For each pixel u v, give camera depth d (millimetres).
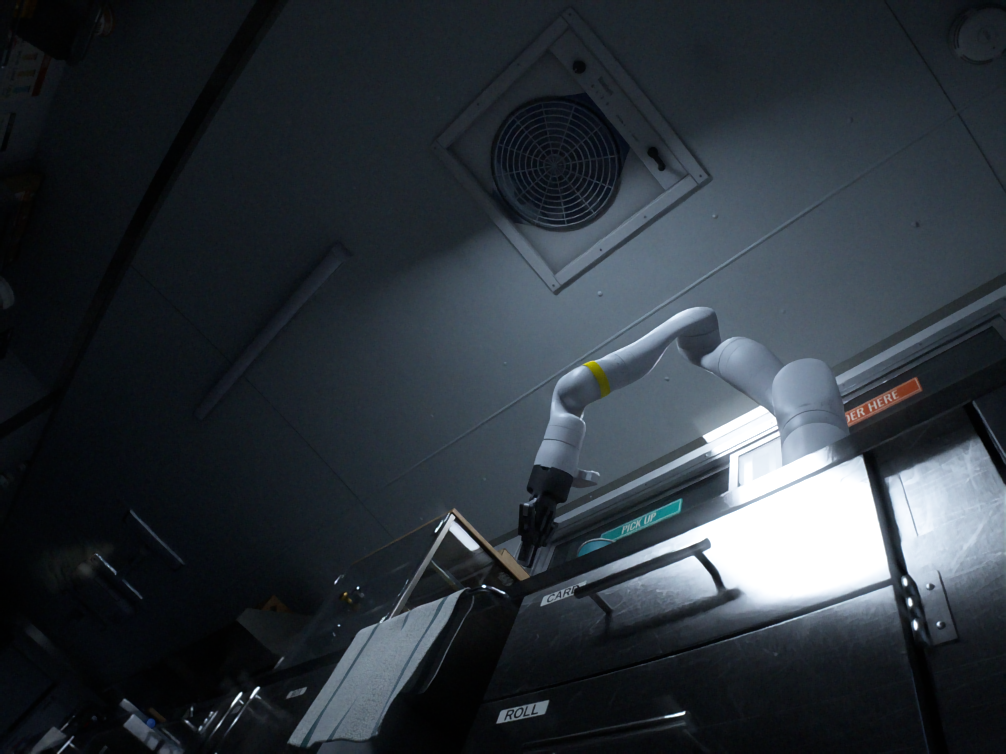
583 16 1455
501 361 2039
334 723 752
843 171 1430
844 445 576
